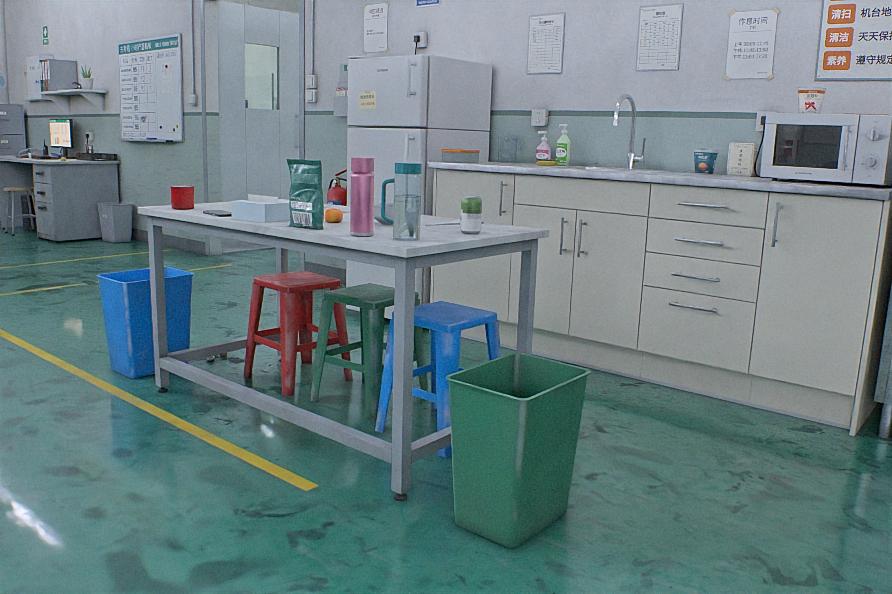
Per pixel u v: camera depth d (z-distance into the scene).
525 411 1.782
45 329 3.795
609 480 2.294
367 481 2.238
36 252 6.185
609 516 2.068
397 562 1.809
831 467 2.420
